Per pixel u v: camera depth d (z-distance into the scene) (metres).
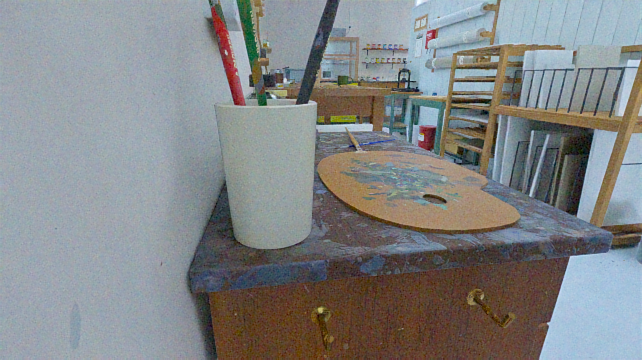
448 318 0.356
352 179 0.489
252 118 0.249
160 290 0.215
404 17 6.461
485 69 3.095
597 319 1.260
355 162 0.588
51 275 0.112
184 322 0.266
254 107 0.247
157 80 0.229
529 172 2.268
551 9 2.557
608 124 1.615
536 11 2.696
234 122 0.255
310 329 0.329
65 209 0.121
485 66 2.976
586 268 1.601
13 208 0.097
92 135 0.142
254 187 0.272
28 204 0.103
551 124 2.389
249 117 0.249
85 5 0.141
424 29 4.600
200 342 0.316
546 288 0.367
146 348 0.188
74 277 0.124
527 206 0.399
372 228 0.339
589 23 2.261
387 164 0.575
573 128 2.418
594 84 1.943
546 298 0.372
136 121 0.190
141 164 0.194
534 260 0.349
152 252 0.204
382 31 6.479
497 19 3.147
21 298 0.098
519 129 2.357
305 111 0.266
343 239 0.316
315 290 0.314
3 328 0.091
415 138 4.556
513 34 2.957
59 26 0.123
